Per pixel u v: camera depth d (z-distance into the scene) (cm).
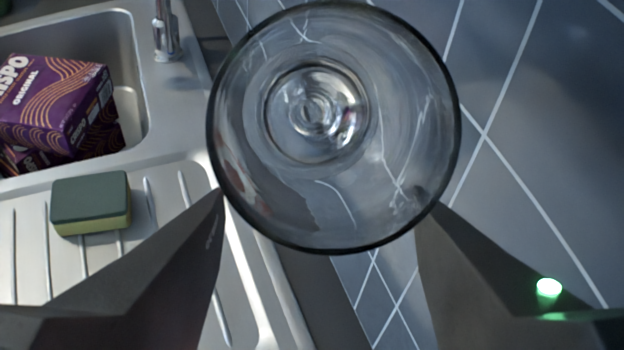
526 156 22.4
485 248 9.2
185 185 61.6
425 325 36.4
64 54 91.2
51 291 49.6
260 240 56.4
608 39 16.0
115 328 7.0
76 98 68.3
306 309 51.5
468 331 8.8
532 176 22.2
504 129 23.6
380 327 45.5
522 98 21.8
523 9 20.1
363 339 49.6
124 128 93.5
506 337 7.3
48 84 70.2
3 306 6.0
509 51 21.8
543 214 21.9
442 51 27.1
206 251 11.0
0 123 65.5
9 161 73.4
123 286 8.1
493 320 7.8
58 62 74.2
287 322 50.0
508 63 22.1
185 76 75.5
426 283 11.3
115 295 7.8
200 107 70.9
